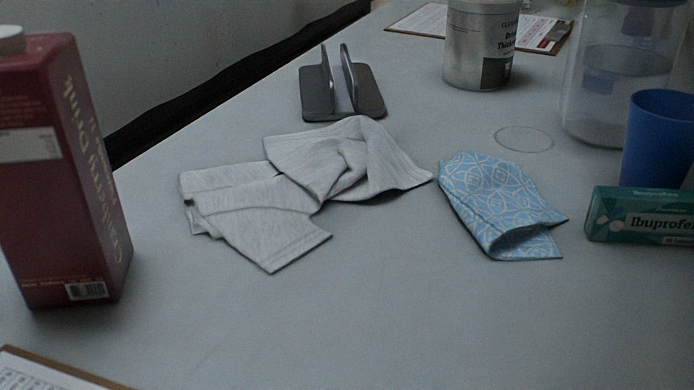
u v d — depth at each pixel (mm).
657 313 425
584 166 614
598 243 499
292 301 443
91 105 414
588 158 629
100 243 410
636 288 449
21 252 402
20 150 360
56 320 428
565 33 981
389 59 912
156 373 385
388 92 796
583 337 406
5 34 344
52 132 356
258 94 797
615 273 465
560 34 979
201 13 895
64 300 431
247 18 1020
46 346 406
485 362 389
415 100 771
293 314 431
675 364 383
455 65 791
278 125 711
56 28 670
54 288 424
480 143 663
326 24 1301
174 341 409
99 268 419
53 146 361
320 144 599
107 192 435
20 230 392
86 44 711
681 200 470
